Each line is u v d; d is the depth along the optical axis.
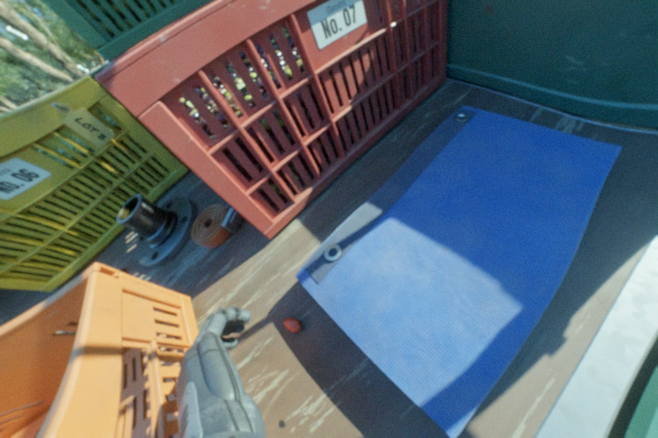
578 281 0.223
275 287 0.338
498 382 0.201
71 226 0.469
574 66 0.300
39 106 0.347
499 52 0.371
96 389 0.161
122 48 0.374
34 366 0.256
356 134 0.396
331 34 0.265
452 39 0.422
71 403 0.147
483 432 0.183
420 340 0.207
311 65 0.265
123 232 0.559
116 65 0.150
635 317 0.192
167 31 0.160
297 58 0.358
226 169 0.273
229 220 0.403
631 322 0.191
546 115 0.361
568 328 0.204
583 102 0.317
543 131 0.291
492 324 0.193
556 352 0.197
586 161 0.243
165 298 0.305
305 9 0.228
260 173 0.311
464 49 0.419
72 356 0.167
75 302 0.234
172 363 0.297
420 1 0.323
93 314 0.195
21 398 0.276
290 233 0.385
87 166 0.435
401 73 0.388
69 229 0.470
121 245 0.529
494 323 0.193
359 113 0.374
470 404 0.170
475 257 0.225
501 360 0.178
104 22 0.350
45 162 0.390
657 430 0.172
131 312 0.245
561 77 0.321
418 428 0.200
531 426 0.175
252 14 0.193
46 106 0.351
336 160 0.397
